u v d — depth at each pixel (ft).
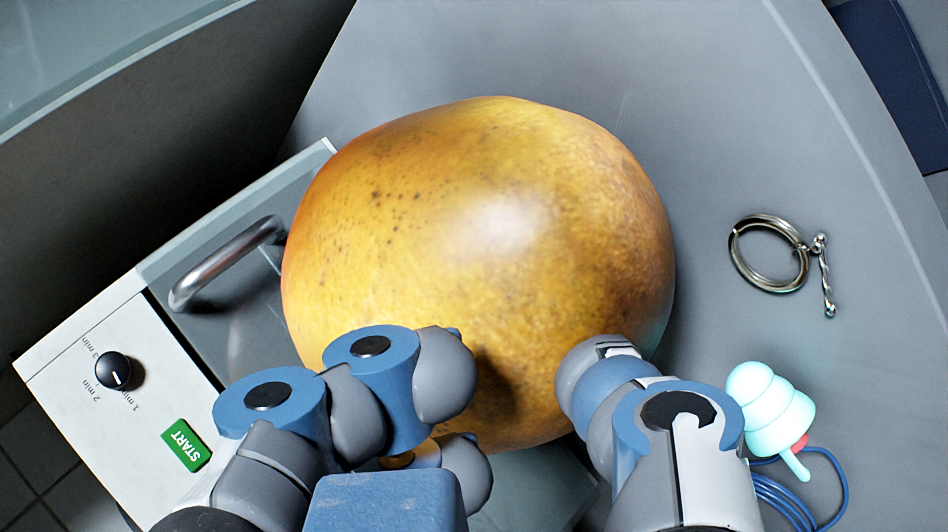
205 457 0.924
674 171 0.680
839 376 0.680
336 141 1.140
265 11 0.974
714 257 0.715
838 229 0.575
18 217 0.903
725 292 0.735
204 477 0.327
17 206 0.869
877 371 0.635
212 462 0.340
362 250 0.575
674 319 0.827
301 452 0.347
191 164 1.403
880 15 1.829
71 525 1.529
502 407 0.574
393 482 0.187
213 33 0.910
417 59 0.851
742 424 0.370
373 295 0.565
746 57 0.537
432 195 0.551
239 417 0.362
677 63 0.593
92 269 1.484
